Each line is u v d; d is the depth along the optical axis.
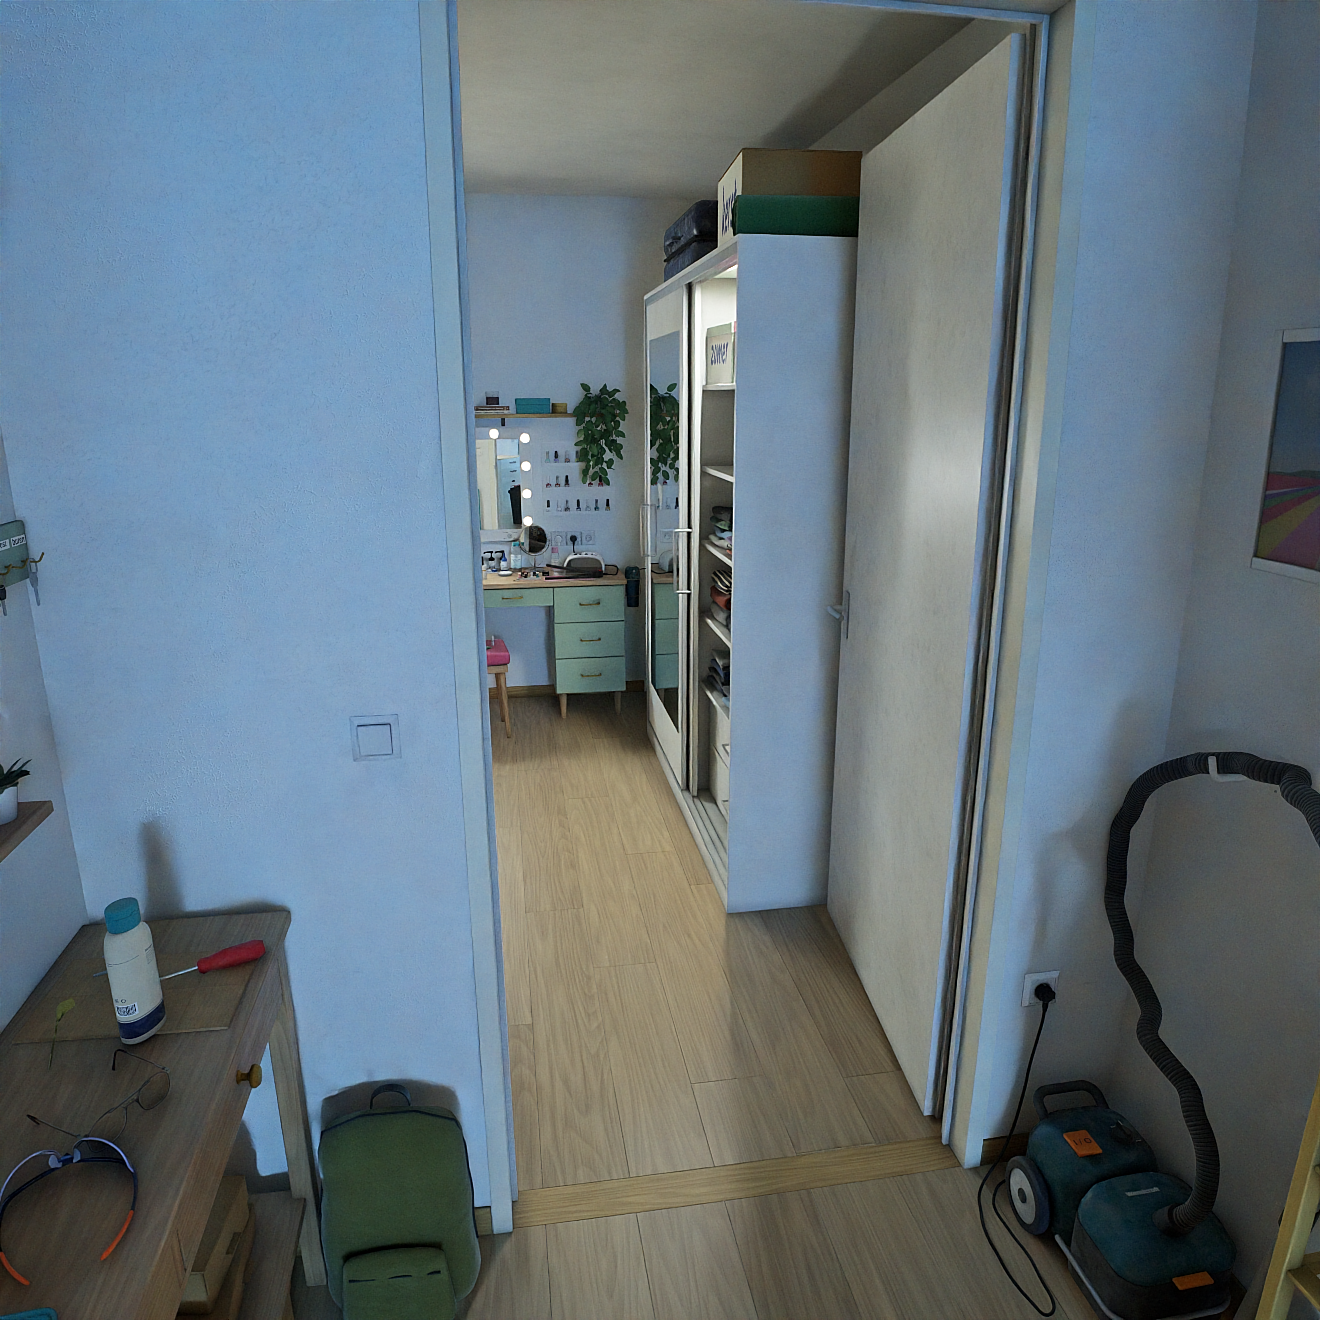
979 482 1.885
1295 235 1.537
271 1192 1.794
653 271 5.023
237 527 1.530
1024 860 1.948
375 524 1.565
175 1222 1.044
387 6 1.372
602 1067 2.476
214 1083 1.250
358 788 1.678
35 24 1.303
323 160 1.412
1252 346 1.647
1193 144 1.619
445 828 1.724
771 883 3.218
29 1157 1.054
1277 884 1.649
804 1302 1.813
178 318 1.436
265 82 1.372
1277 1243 1.274
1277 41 1.539
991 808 1.949
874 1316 1.782
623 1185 2.097
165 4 1.324
